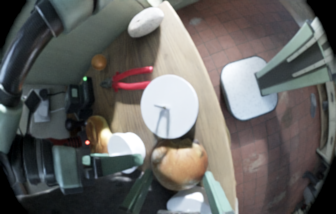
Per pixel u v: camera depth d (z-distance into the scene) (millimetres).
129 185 187
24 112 157
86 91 308
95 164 101
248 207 729
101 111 310
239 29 800
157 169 151
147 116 172
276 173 629
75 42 215
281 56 236
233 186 150
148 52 223
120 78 253
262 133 767
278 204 470
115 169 127
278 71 300
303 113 489
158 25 194
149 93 169
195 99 138
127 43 254
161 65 210
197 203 136
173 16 193
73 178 71
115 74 274
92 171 94
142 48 231
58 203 63
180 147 156
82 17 58
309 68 93
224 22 864
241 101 661
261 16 622
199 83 179
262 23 643
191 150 149
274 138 695
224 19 856
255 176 763
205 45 990
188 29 1055
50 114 287
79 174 81
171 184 141
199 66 177
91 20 179
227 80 700
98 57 252
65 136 332
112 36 274
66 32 59
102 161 113
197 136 183
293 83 209
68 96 273
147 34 224
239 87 663
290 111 598
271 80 394
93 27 205
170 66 201
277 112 686
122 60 261
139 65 235
